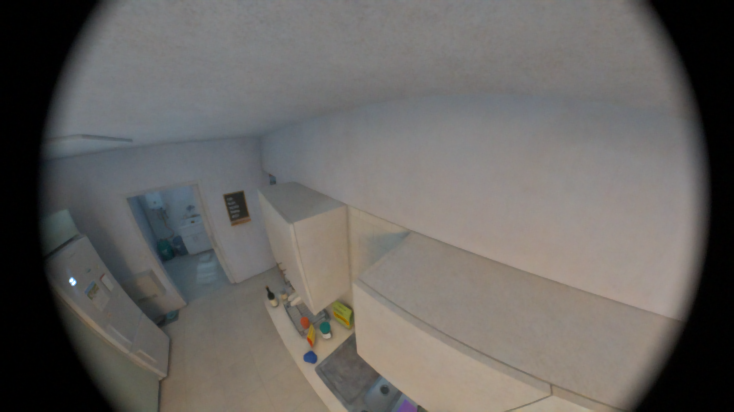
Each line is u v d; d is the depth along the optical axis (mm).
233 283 2145
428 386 259
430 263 414
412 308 278
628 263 141
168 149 1146
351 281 1013
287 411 765
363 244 815
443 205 495
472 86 308
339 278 923
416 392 305
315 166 988
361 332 407
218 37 123
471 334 209
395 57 239
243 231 2207
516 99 284
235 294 1961
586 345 113
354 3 117
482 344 186
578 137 207
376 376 775
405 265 408
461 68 240
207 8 75
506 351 163
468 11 107
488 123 349
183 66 150
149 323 723
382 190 657
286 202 815
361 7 123
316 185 1031
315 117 868
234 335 1349
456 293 307
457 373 193
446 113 418
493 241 402
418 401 315
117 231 731
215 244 1862
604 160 174
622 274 150
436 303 286
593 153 190
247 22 116
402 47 205
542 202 295
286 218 638
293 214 677
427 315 260
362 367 839
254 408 699
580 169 217
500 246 389
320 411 828
